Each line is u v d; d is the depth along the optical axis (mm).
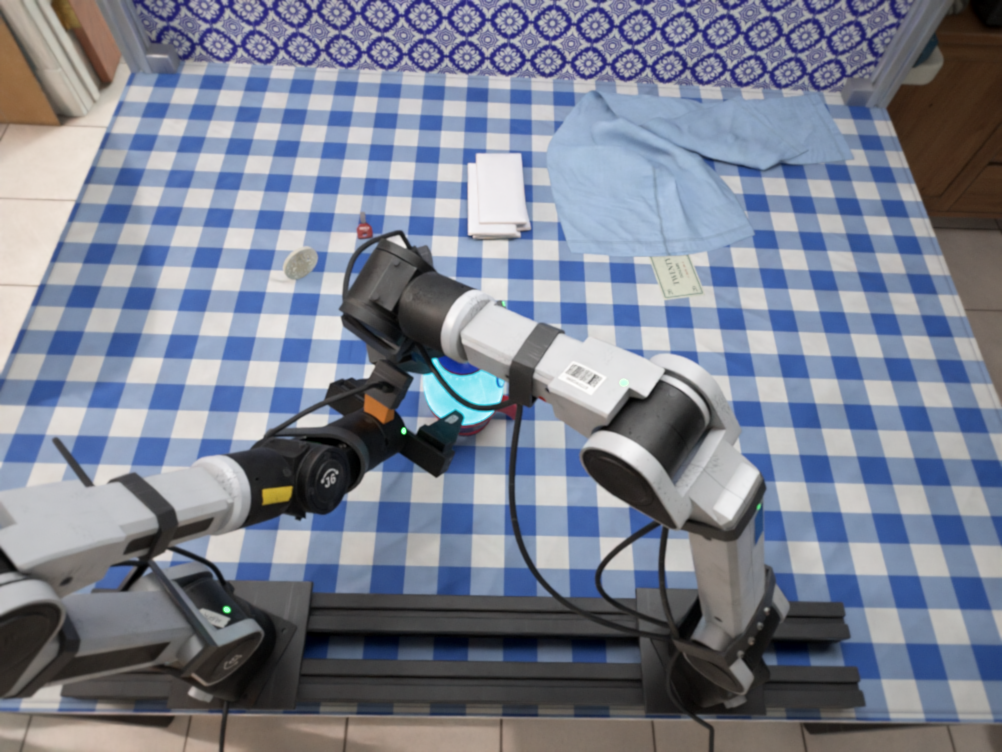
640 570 835
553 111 1234
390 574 818
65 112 2168
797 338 1016
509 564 831
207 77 1233
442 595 770
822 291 1062
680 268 1070
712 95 1278
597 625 762
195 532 472
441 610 768
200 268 1025
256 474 508
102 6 1120
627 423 449
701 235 1102
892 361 1004
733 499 459
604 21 1178
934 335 1031
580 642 790
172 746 1344
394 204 1106
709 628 591
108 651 473
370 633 769
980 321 1957
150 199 1086
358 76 1255
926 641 810
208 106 1197
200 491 475
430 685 724
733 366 986
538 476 888
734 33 1196
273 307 997
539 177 1152
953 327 1040
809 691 739
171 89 1213
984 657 804
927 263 1100
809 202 1154
